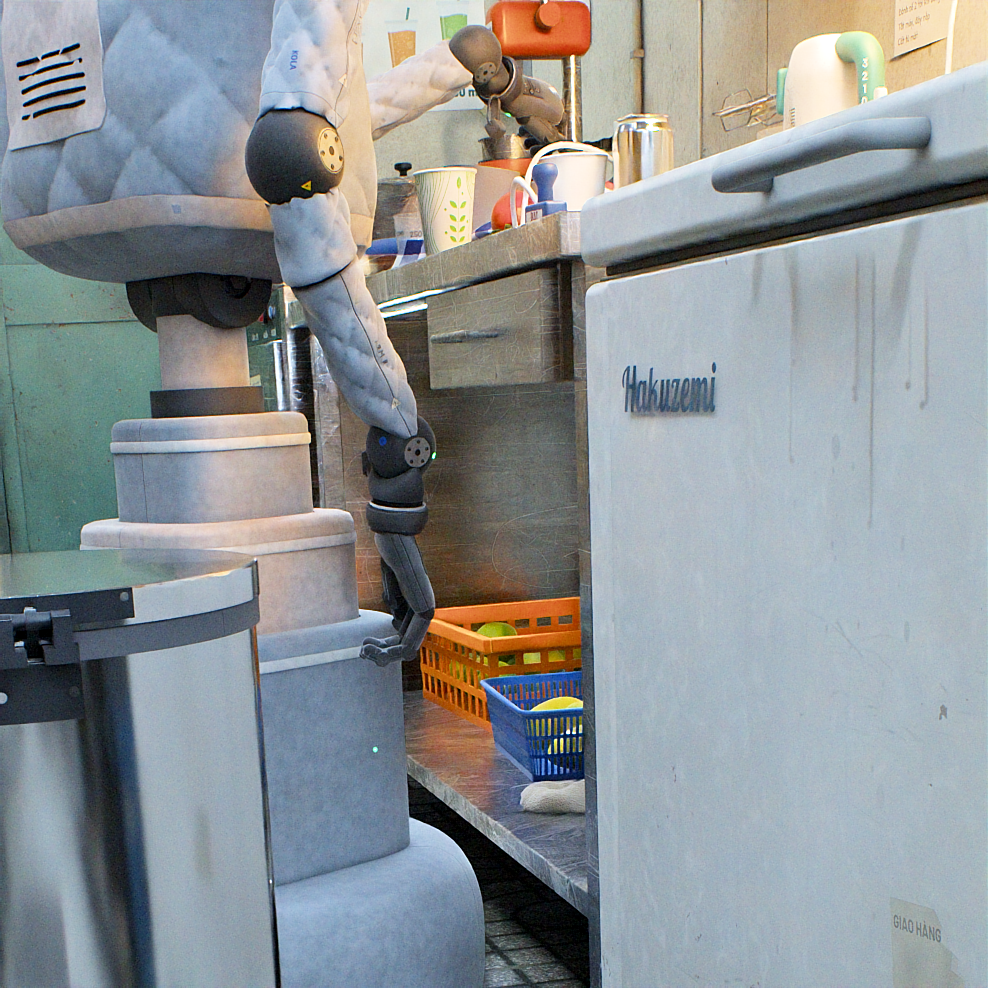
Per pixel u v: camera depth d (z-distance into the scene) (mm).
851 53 1863
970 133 947
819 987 1244
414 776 2591
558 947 2310
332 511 2041
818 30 2448
